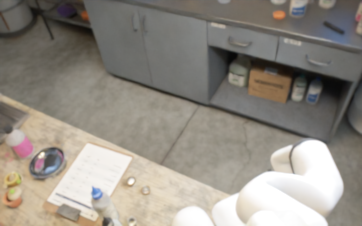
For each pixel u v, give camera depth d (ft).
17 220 3.600
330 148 7.255
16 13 11.675
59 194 3.769
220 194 3.580
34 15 12.988
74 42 11.338
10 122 4.686
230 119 8.159
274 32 5.700
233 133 7.842
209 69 7.377
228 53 8.351
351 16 5.711
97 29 8.297
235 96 8.201
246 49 6.324
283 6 6.151
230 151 7.487
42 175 3.952
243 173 7.051
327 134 7.098
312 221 1.426
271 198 1.544
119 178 3.840
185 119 8.312
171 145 7.782
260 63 7.746
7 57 11.140
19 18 11.848
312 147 2.179
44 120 4.662
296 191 1.883
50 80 9.992
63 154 4.073
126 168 3.933
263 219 1.339
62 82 9.862
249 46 6.236
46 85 9.842
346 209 6.240
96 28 8.289
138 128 8.262
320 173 2.061
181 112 8.496
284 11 6.025
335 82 8.189
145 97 9.027
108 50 8.696
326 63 5.627
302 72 8.553
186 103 8.705
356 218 6.094
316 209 1.864
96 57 10.577
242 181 6.918
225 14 6.147
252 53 6.317
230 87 8.447
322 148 2.188
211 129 7.998
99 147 4.196
